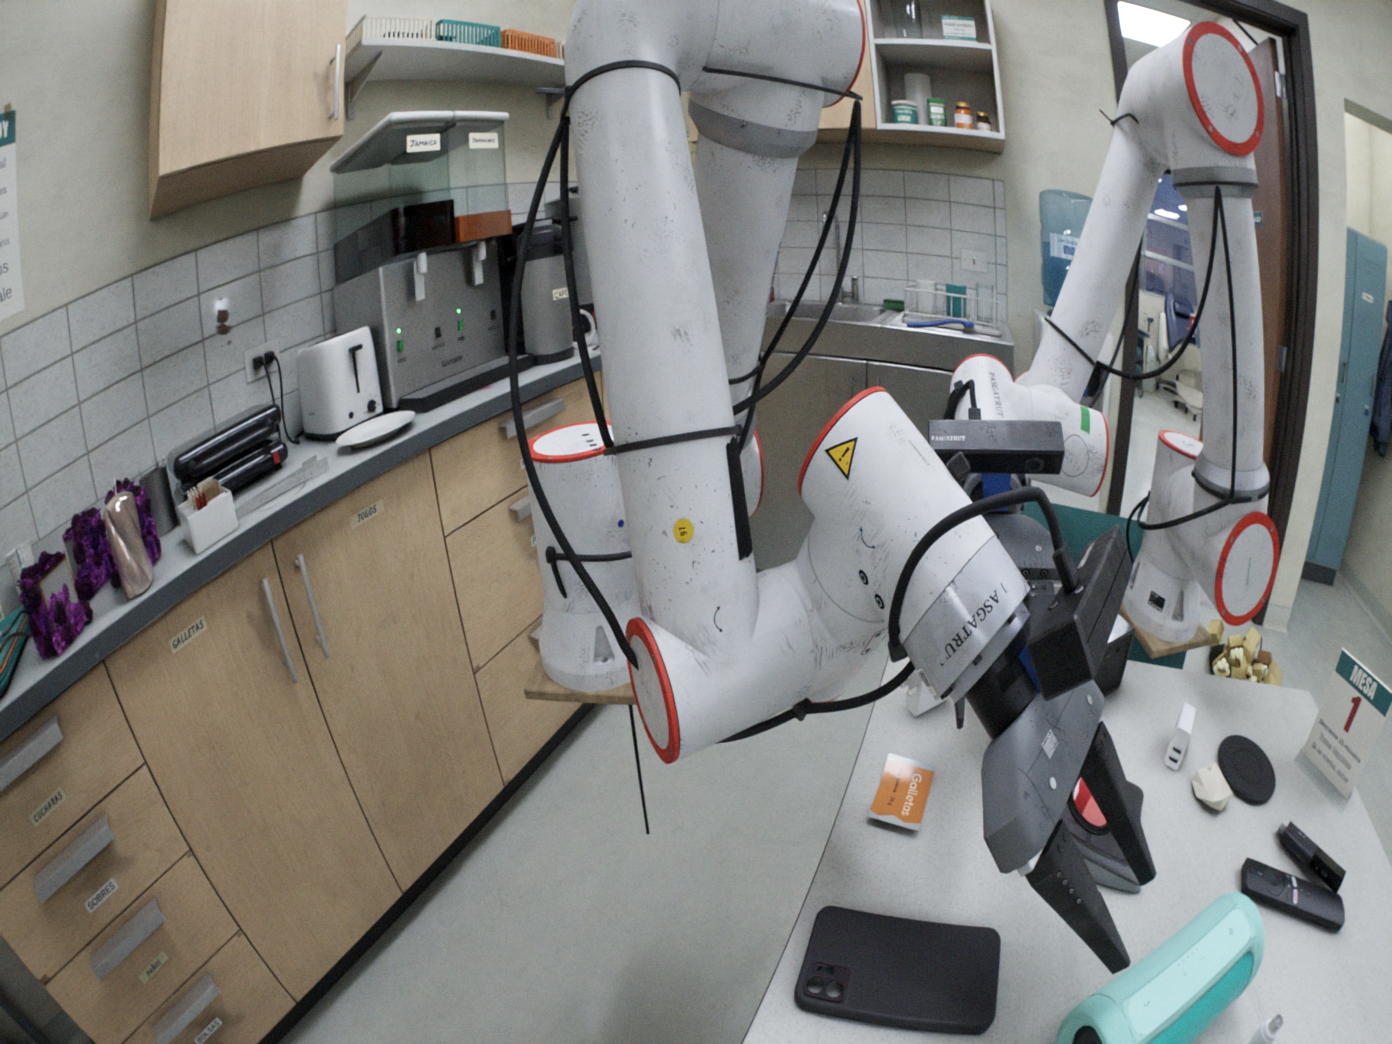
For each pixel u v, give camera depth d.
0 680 0.258
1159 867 0.318
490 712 1.312
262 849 0.725
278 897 0.746
